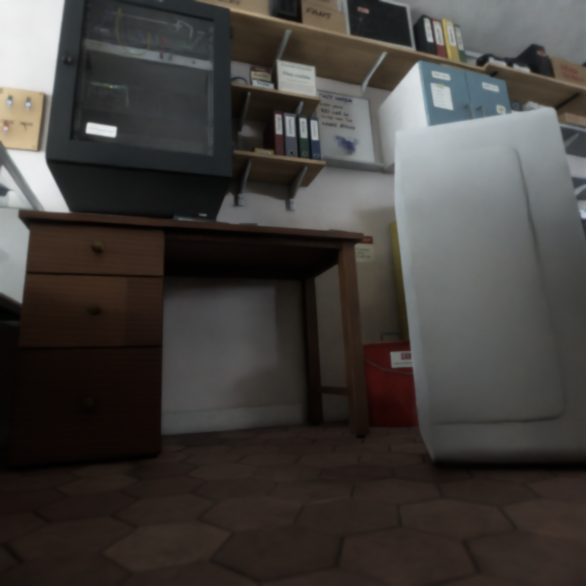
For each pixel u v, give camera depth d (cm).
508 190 94.4
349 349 139.6
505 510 62.2
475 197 95.9
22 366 107.7
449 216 96.4
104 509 70.7
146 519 65.1
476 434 85.8
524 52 249.4
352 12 214.9
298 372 181.7
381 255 209.3
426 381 90.0
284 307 186.7
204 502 73.0
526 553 47.7
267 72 190.8
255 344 178.6
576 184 243.3
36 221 117.1
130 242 123.9
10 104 166.4
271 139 184.7
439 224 96.6
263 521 62.5
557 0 230.2
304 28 190.8
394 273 206.9
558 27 249.8
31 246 115.1
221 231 133.1
